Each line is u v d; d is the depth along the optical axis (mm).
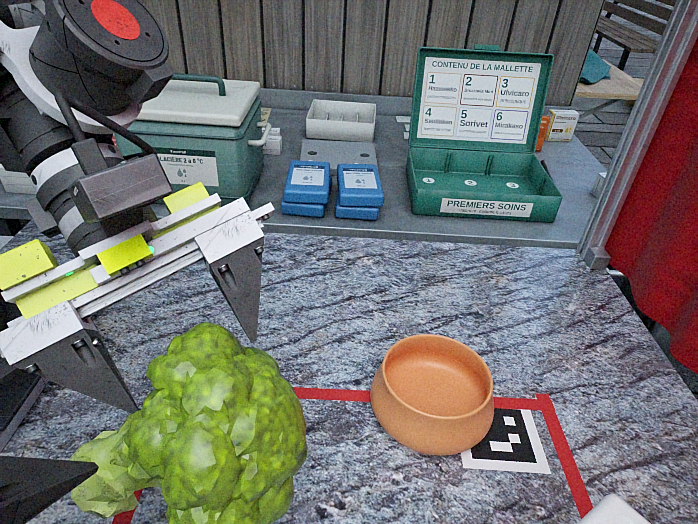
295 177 1097
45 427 541
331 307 724
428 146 1269
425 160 1286
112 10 279
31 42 293
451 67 1217
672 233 694
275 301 728
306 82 1612
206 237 335
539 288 789
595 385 631
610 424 584
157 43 294
